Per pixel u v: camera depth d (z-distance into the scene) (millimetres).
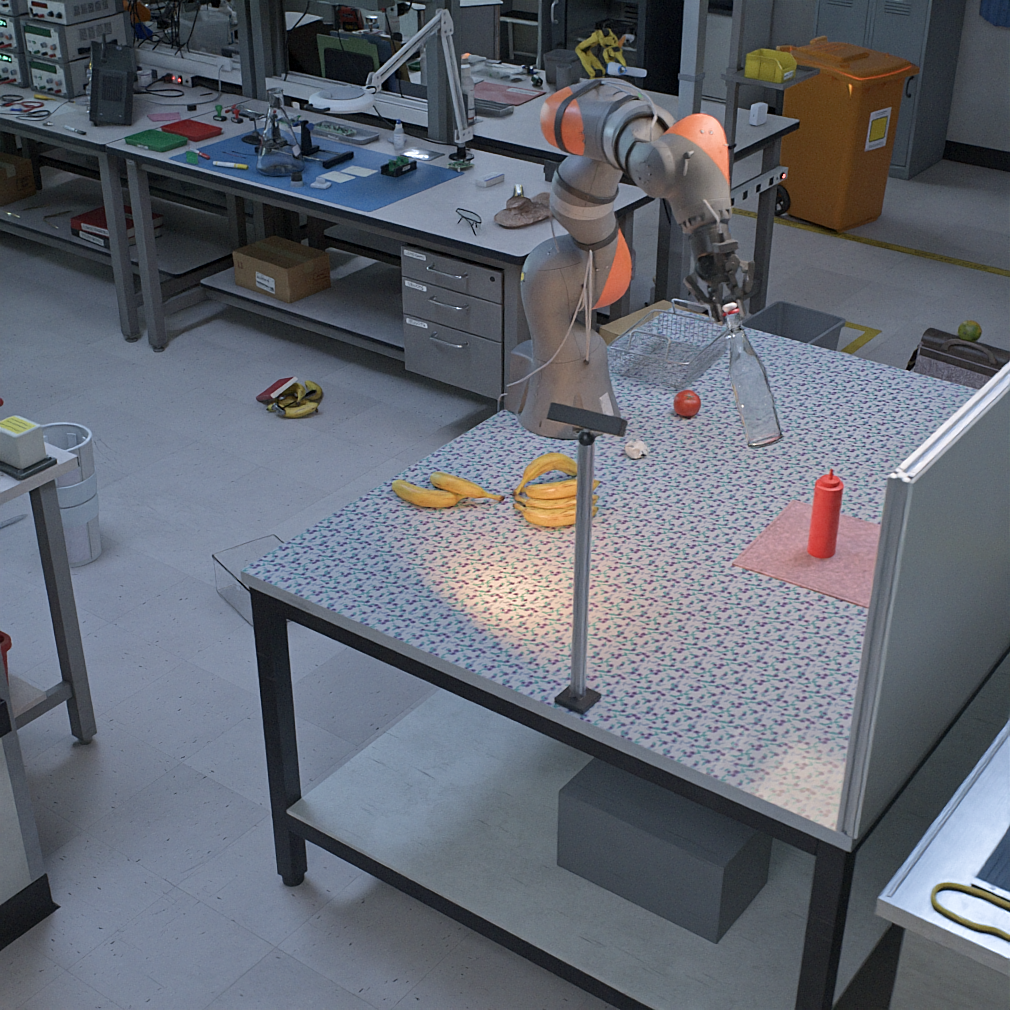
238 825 3591
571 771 3407
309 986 3172
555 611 2897
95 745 3840
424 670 2823
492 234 4712
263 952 3252
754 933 2993
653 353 3913
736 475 3361
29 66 6029
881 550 2115
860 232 7084
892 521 2094
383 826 3248
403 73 6029
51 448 3487
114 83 5581
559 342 3419
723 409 3640
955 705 2627
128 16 6083
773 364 3861
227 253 6241
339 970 3210
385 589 2958
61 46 5866
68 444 4519
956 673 2563
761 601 2932
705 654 2781
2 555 4608
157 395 5556
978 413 2224
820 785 2471
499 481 3329
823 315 5830
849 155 6859
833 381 3778
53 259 6712
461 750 3467
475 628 2846
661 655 2777
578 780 3078
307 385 5581
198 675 4096
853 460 3425
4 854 3190
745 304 6333
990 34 7652
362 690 4045
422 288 4898
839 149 6867
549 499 3199
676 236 5158
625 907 3050
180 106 5903
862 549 3091
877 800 2393
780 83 5051
